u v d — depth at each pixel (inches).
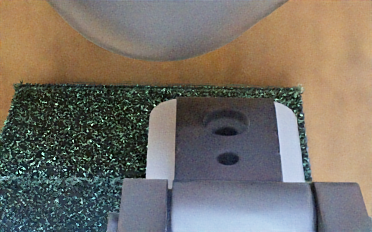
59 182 6.27
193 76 7.46
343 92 7.48
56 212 6.02
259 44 7.31
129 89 7.28
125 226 3.89
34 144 6.63
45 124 6.86
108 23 4.62
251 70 7.42
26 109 7.03
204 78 7.47
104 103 7.10
